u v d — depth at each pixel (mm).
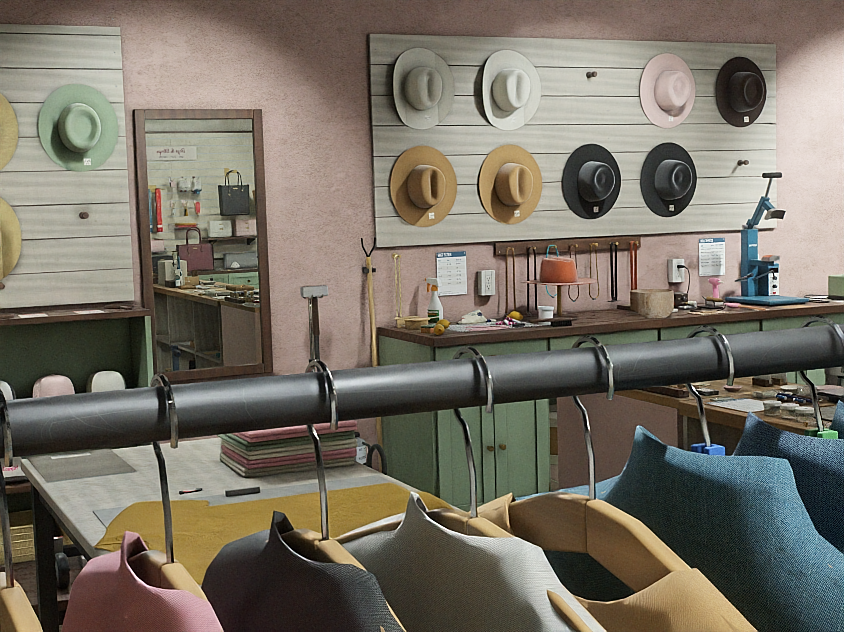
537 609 594
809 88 7174
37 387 5477
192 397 589
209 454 3403
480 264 6381
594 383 678
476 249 6366
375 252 6138
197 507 2786
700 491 708
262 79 5842
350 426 3197
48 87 5429
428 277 6266
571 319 5952
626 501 780
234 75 5785
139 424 577
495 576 620
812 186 7234
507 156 6368
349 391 619
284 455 3127
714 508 699
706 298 6610
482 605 630
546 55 6429
